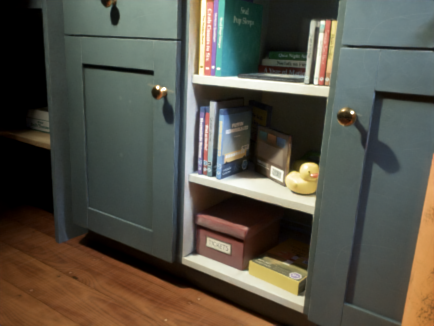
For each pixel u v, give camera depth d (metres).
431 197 0.417
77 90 1.219
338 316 0.883
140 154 1.136
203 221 1.115
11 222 1.541
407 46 0.713
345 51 0.772
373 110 0.771
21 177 2.041
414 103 0.731
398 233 0.788
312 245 0.907
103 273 1.231
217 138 1.052
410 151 0.749
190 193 1.110
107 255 1.335
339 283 0.867
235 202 1.230
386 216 0.795
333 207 0.842
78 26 1.165
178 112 1.039
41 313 1.040
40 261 1.283
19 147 2.006
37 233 1.464
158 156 1.088
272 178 1.060
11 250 1.339
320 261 0.881
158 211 1.127
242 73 1.053
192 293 1.152
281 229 1.346
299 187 0.951
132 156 1.155
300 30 1.211
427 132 0.728
